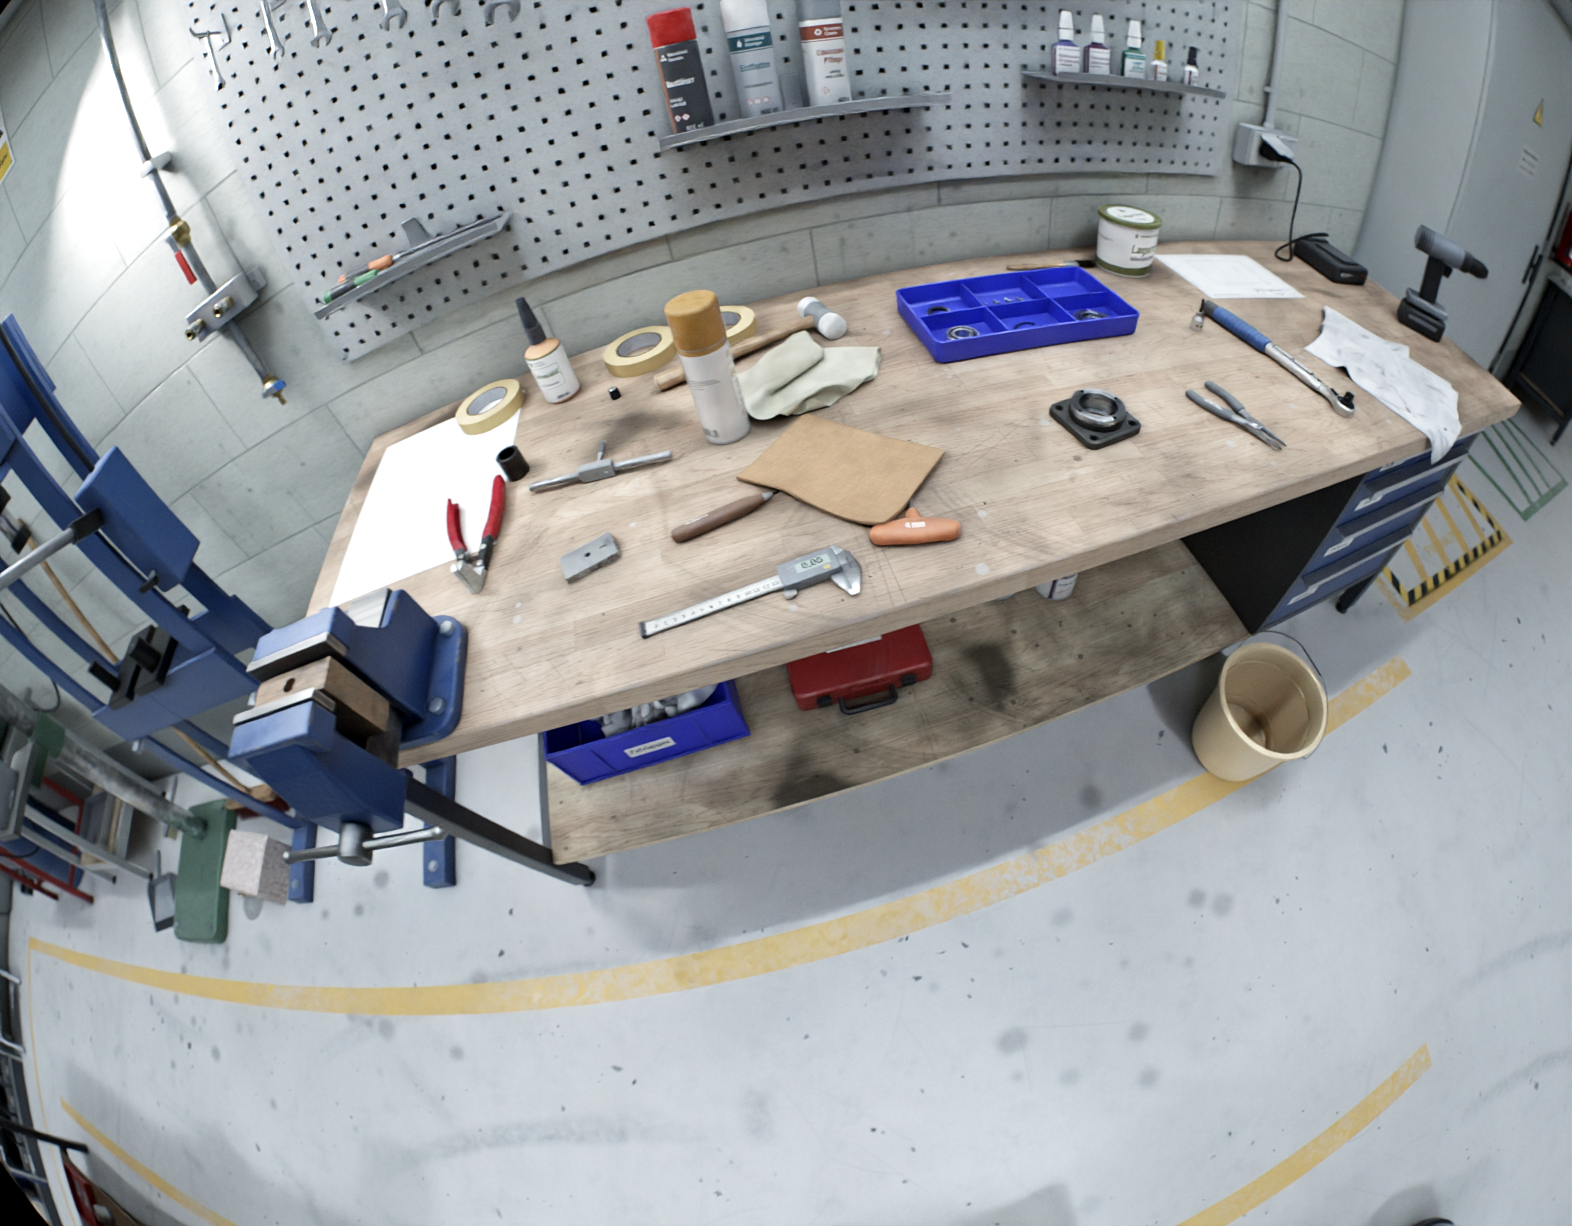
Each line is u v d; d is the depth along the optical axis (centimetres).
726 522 67.4
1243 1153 68.2
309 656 40.2
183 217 46.7
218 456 81.8
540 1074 96.6
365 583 70.7
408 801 72.5
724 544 66.0
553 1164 82.5
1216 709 113.3
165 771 145.9
